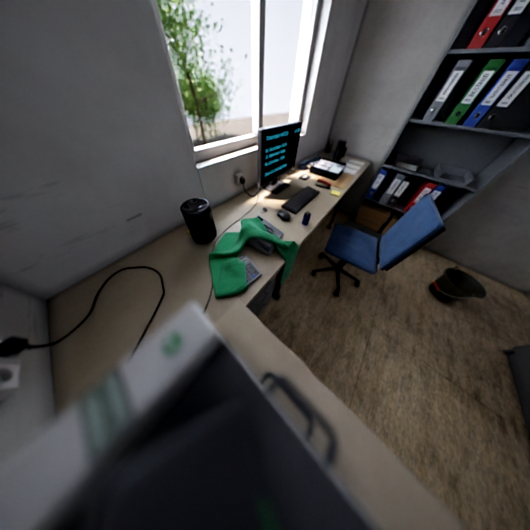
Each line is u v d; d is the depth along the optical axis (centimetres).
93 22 37.5
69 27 35.4
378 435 83.1
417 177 156.3
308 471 12.7
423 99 127.4
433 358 108.2
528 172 111.6
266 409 15.3
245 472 9.6
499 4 78.3
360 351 111.2
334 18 102.0
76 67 38.9
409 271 161.8
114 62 43.2
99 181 53.3
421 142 141.5
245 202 107.3
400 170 144.3
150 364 14.4
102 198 56.2
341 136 185.1
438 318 128.0
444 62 111.3
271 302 136.1
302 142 151.7
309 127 148.0
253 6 72.3
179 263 70.3
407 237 88.2
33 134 38.7
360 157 183.3
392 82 135.2
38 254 49.8
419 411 89.5
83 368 43.3
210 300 58.7
